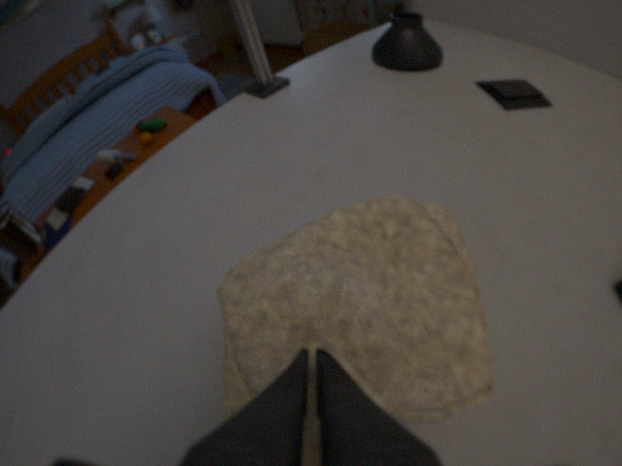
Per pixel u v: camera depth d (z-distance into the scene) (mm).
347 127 313
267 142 329
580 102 265
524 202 203
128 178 373
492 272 179
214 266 240
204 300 222
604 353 115
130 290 246
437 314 155
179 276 243
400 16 359
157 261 260
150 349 204
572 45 324
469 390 126
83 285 267
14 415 178
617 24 233
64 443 157
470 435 122
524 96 275
